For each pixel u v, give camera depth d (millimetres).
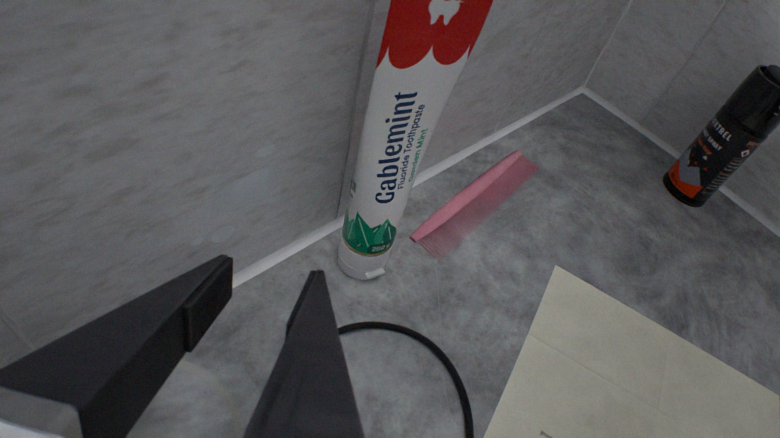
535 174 429
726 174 412
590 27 439
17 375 78
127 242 209
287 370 94
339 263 319
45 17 123
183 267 252
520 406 278
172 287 119
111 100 157
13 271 173
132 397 92
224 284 138
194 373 254
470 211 381
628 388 299
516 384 287
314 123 248
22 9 117
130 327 99
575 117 512
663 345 328
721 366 325
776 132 416
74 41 134
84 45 137
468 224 369
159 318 105
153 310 107
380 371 277
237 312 284
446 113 349
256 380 259
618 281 362
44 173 156
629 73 506
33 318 197
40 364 82
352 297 307
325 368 97
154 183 198
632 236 400
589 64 517
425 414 265
